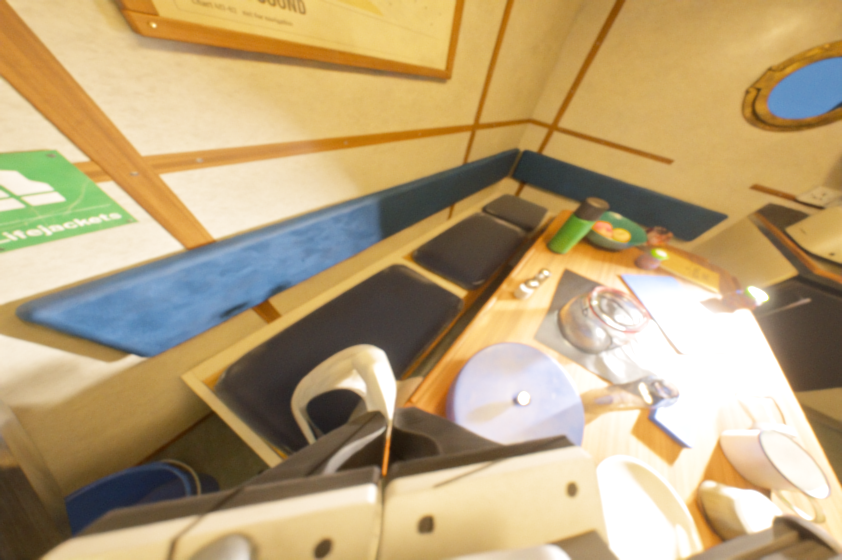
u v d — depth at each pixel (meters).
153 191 0.351
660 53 1.034
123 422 0.547
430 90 0.662
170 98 0.313
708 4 0.903
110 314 0.365
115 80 0.274
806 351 0.927
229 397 0.529
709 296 0.798
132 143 0.311
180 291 0.424
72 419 0.458
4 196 0.260
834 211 0.905
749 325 0.719
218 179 0.407
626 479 0.361
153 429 0.628
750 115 1.012
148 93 0.297
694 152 1.176
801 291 0.816
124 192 0.332
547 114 1.381
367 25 0.430
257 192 0.469
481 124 0.999
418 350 0.693
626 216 1.463
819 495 0.344
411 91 0.613
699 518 0.348
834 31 0.817
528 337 0.534
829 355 0.896
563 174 1.491
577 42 1.138
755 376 0.572
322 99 0.459
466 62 0.706
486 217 1.384
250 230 0.505
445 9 0.532
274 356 0.607
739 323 0.717
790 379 1.027
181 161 0.356
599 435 0.408
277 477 0.059
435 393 0.409
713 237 1.341
